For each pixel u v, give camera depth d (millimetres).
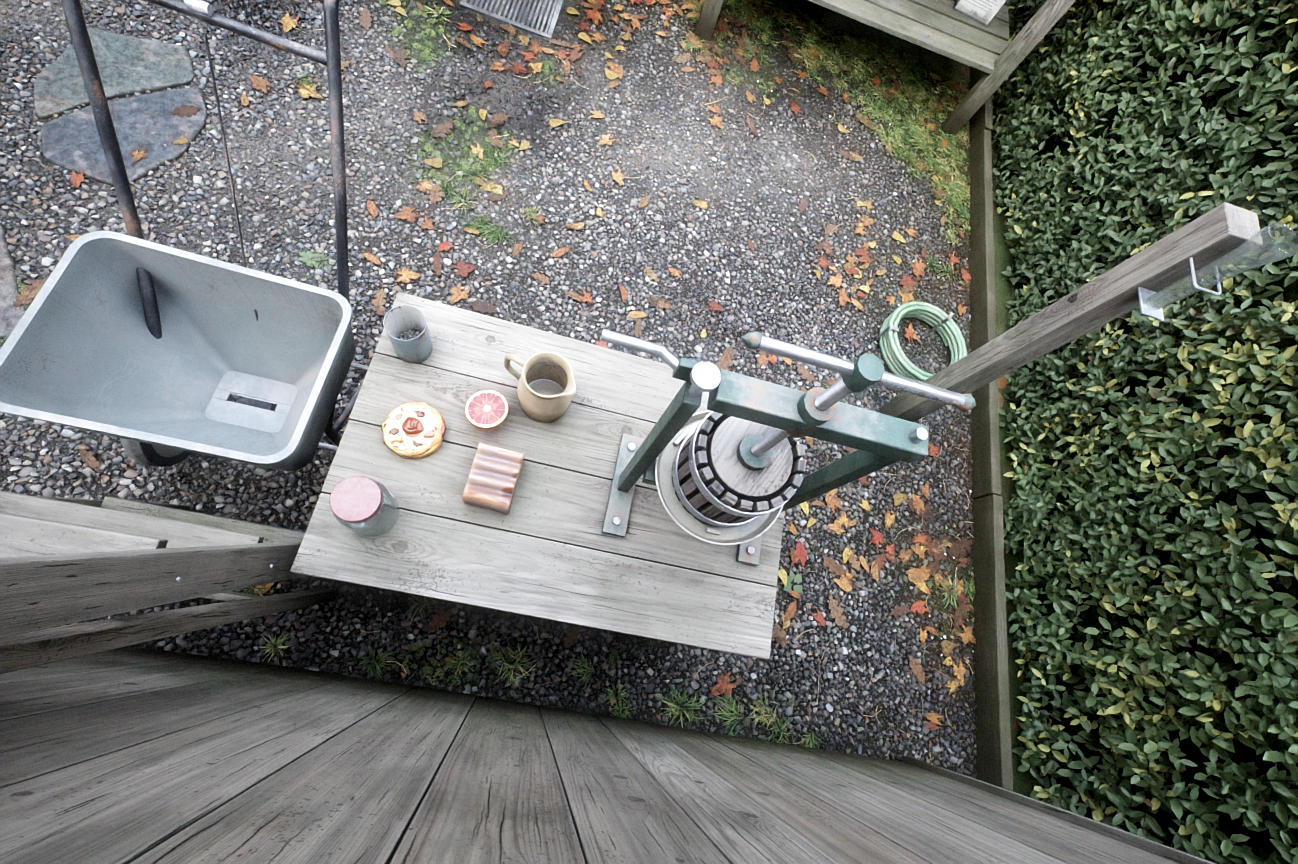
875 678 1689
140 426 1074
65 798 442
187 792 486
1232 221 1016
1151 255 1132
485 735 925
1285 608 1219
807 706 1618
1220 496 1453
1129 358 1661
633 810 649
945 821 913
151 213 1575
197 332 1166
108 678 893
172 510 1133
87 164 1564
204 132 1671
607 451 1140
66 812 419
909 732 1668
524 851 474
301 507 1450
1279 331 1371
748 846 593
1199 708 1326
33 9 1661
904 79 2505
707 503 924
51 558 535
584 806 631
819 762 1308
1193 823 1288
